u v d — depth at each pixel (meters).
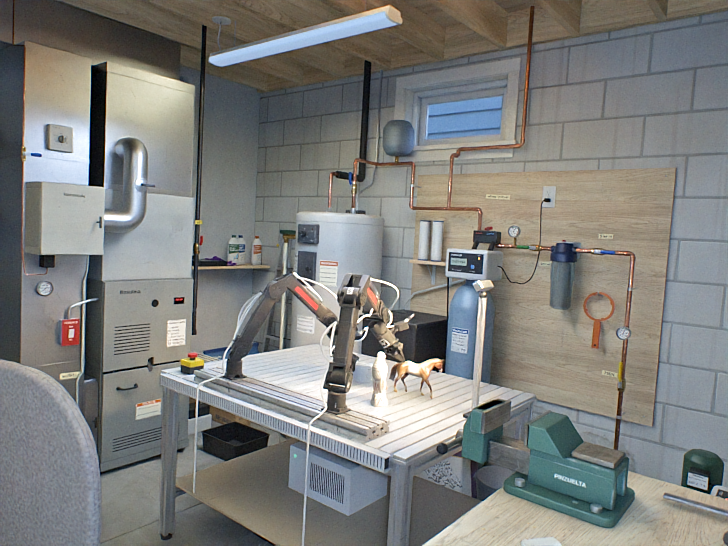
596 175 2.868
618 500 0.947
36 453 1.130
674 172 2.643
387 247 3.747
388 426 1.800
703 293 2.594
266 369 2.452
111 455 2.944
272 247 4.476
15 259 2.644
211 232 4.285
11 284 2.681
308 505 2.253
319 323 3.307
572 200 2.947
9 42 2.594
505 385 3.205
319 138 4.127
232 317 4.511
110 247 2.875
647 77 2.727
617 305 2.814
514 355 3.168
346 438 1.685
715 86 2.550
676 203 2.658
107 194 2.839
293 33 2.635
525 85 3.056
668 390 2.692
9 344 2.711
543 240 3.050
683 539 0.862
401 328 2.137
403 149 3.457
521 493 0.967
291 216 4.329
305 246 3.343
